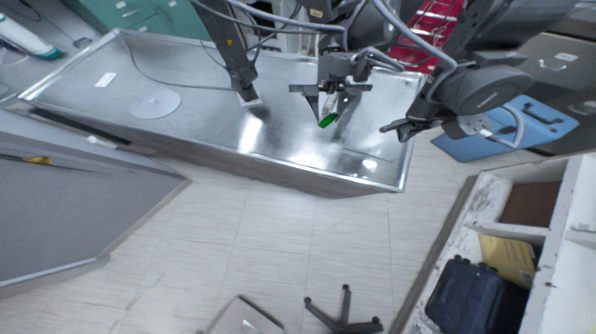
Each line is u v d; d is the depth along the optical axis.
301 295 1.044
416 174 1.341
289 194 1.305
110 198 0.899
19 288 0.797
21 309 1.057
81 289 1.091
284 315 1.007
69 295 1.079
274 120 0.532
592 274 0.584
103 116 0.559
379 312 1.000
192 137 0.515
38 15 1.152
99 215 0.916
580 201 0.683
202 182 1.366
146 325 1.007
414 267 1.087
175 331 0.992
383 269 1.087
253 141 0.503
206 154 0.683
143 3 1.318
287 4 1.135
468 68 0.184
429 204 1.244
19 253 0.735
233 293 1.058
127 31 0.738
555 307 0.551
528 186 1.043
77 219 0.835
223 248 1.164
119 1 1.223
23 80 0.769
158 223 1.245
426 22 0.927
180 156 1.104
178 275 1.107
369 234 1.173
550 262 0.614
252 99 0.549
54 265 0.906
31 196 0.637
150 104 0.567
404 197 1.270
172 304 1.045
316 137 0.502
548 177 0.961
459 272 0.861
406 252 1.122
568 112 1.003
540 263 0.633
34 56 0.839
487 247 0.949
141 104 0.568
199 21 1.683
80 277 1.118
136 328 1.002
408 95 0.559
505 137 1.004
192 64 0.652
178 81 0.615
